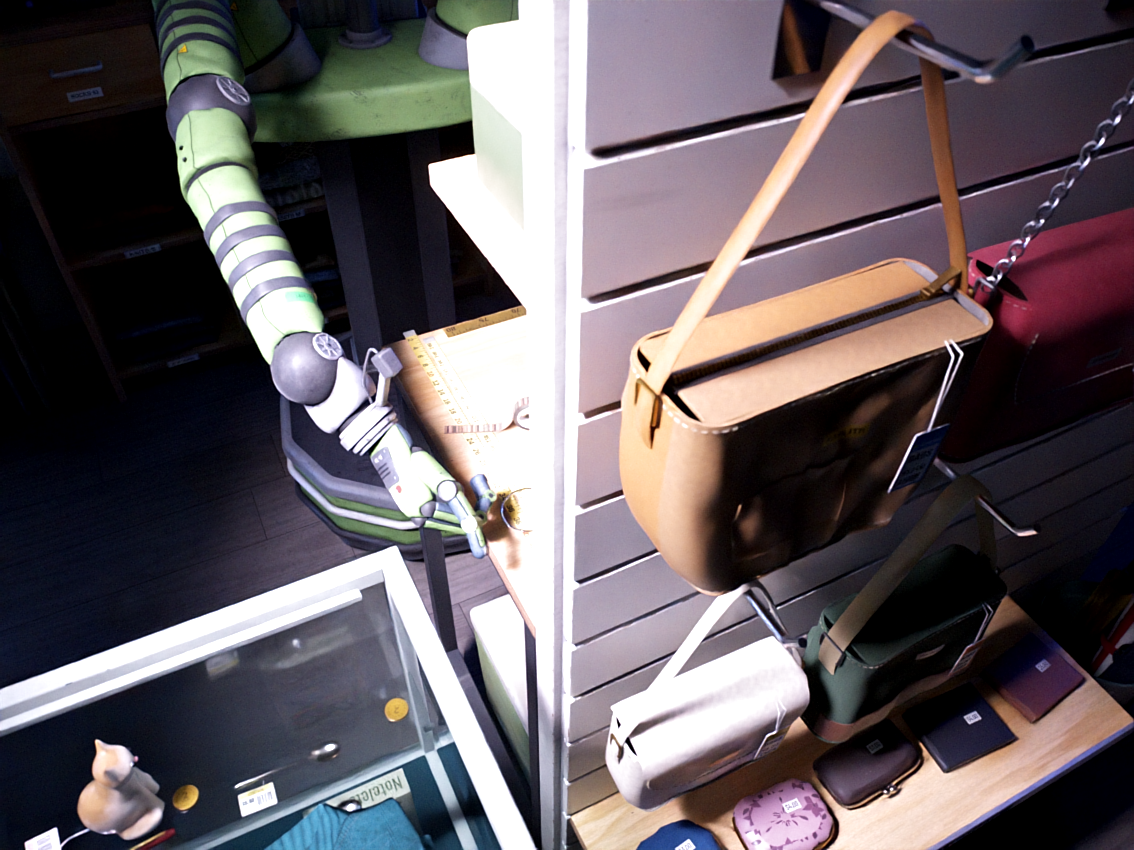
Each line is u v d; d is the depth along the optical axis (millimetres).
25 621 1903
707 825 1109
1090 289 644
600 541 746
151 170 2261
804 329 578
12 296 2214
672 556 608
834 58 526
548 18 452
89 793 661
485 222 701
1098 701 1228
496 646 1544
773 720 910
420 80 1384
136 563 2017
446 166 766
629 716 855
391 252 1898
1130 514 2123
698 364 552
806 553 671
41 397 2259
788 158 465
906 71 559
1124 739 1710
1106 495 1273
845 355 561
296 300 915
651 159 513
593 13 439
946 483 997
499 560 960
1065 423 772
